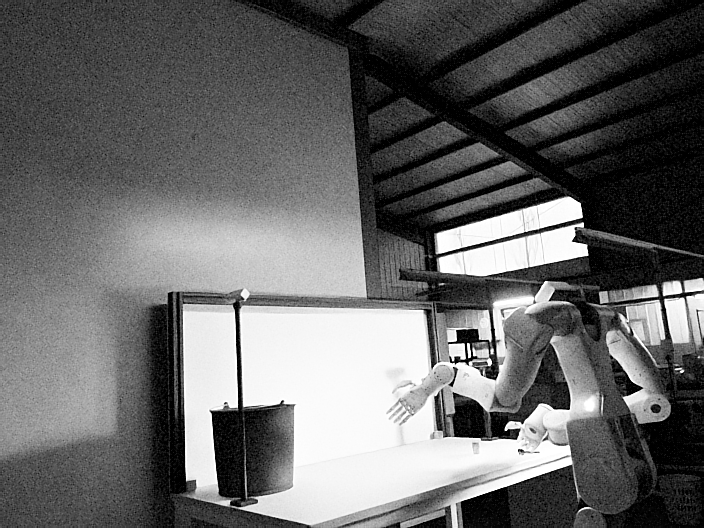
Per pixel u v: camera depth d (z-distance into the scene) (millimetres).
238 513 1677
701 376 5915
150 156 2233
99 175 2087
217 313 2240
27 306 1855
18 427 1779
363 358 2717
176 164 2301
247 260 2442
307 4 8125
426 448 2619
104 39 2194
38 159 1958
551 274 15402
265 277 2487
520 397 1654
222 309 2258
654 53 9767
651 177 13697
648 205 13690
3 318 1805
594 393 1625
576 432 1609
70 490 1842
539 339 1536
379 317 2838
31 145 1951
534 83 10737
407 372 2902
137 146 2205
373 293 2899
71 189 2013
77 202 2018
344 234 2845
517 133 12552
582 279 11313
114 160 2134
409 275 5289
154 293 2145
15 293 1839
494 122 12150
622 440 1560
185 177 2317
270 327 2395
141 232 2154
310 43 2927
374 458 2436
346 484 1921
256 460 1840
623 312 12655
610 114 11707
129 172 2165
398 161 14029
